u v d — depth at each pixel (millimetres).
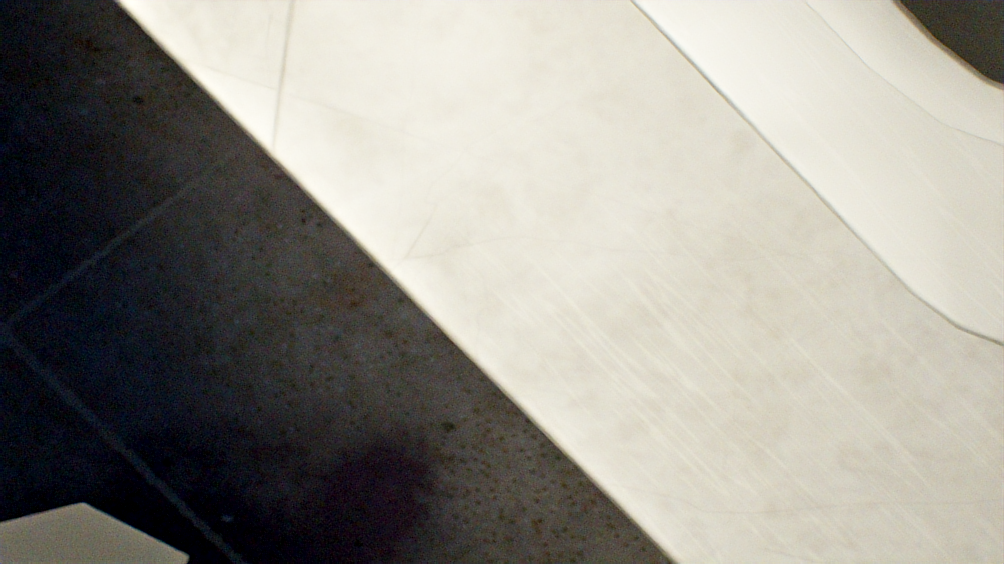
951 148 315
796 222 326
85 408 1393
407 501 1369
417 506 1369
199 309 1352
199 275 1344
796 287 330
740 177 326
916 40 311
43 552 65
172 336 1362
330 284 1328
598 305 337
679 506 347
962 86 312
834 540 343
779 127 320
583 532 1352
